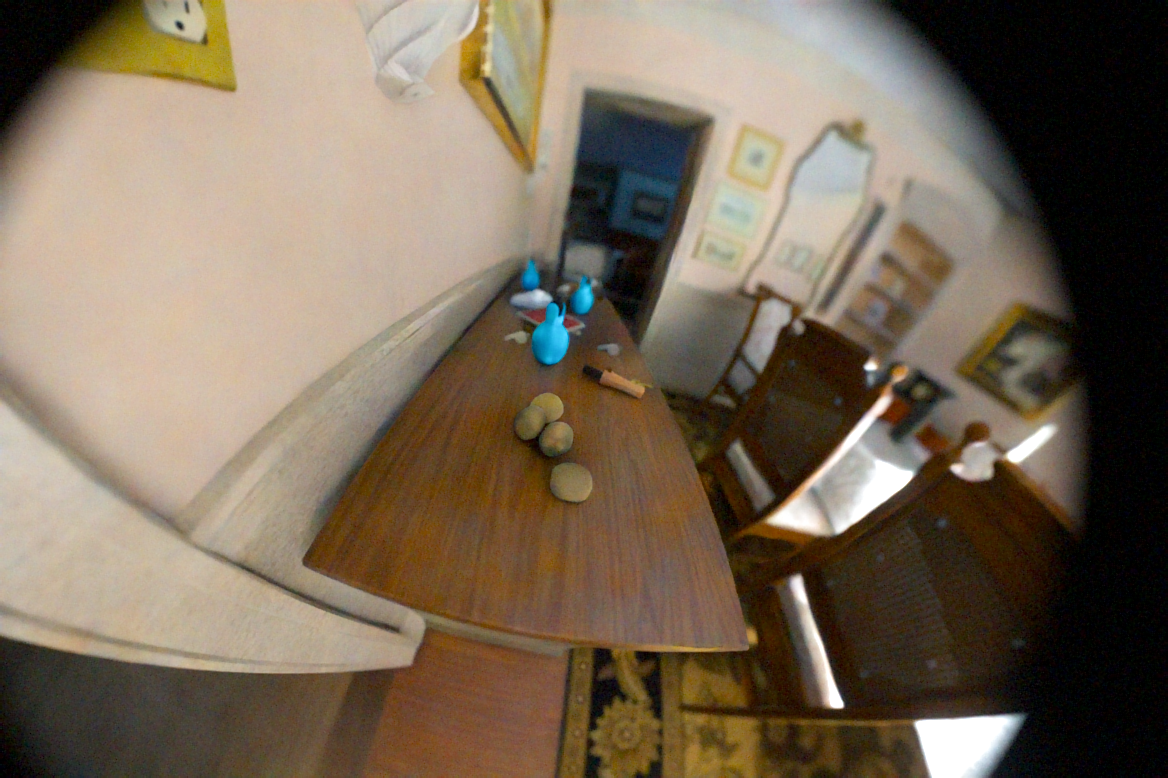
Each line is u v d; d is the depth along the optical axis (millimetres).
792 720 292
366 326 291
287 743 446
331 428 254
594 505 296
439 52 149
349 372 248
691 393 2098
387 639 465
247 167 98
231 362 141
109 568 66
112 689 331
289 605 203
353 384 259
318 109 117
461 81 260
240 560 159
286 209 140
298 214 152
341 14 77
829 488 609
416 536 253
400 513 269
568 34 665
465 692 646
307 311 199
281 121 100
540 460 341
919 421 466
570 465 290
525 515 281
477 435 366
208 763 328
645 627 200
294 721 496
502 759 512
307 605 229
